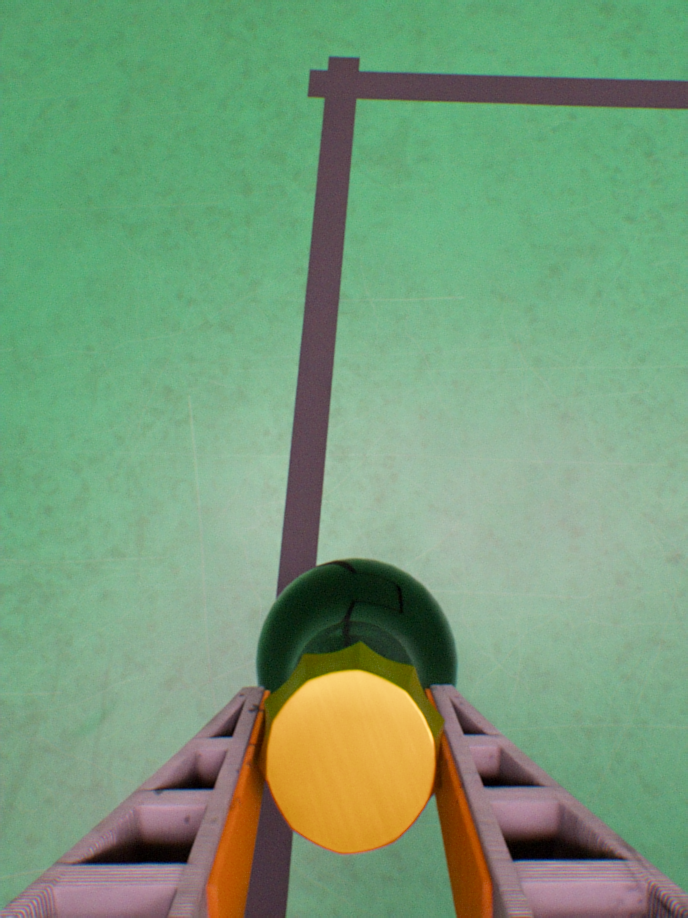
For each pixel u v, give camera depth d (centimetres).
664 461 28.3
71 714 27.1
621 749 26.0
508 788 7.5
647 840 25.3
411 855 25.5
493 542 27.9
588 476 28.3
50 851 26.0
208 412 29.6
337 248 30.9
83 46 33.9
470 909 6.7
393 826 7.6
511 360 29.5
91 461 29.3
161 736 26.8
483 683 26.7
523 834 7.3
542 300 30.0
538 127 31.9
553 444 28.6
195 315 30.6
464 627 27.2
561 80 32.4
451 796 7.9
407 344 29.9
